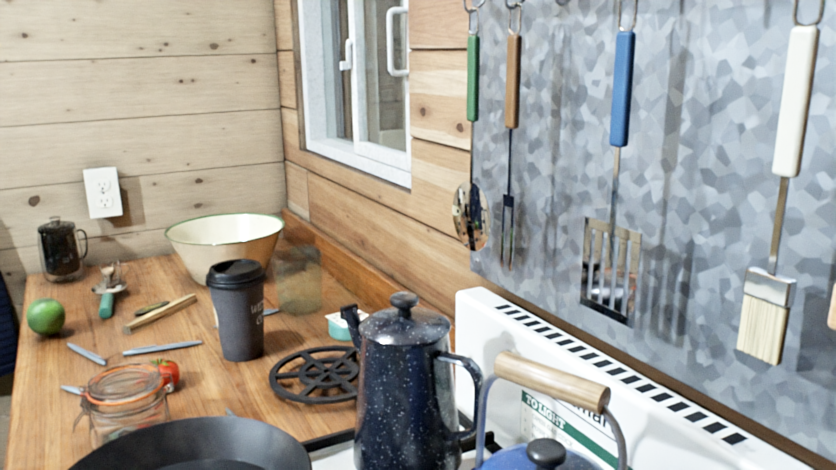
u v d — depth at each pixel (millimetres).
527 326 786
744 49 529
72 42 1474
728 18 537
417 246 1138
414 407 696
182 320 1270
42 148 1499
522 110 801
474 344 878
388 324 705
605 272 623
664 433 596
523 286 853
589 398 470
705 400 634
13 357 1531
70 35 1469
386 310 743
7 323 1504
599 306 637
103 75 1520
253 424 763
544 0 735
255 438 760
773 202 527
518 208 838
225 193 1717
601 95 680
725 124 555
